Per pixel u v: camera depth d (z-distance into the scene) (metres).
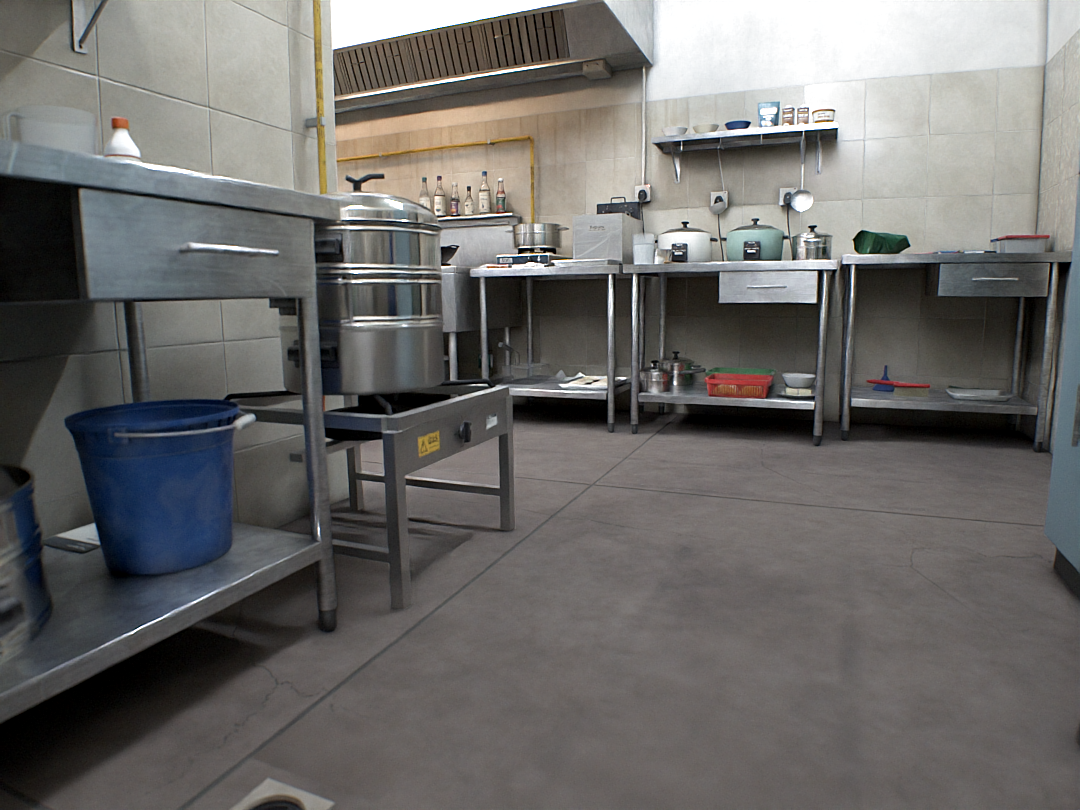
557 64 3.692
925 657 1.204
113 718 1.039
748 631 1.325
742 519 2.008
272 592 1.525
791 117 3.305
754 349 3.680
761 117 3.398
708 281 3.721
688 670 1.188
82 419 1.168
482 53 3.826
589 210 3.922
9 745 0.959
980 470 2.515
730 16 3.472
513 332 4.225
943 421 3.366
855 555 1.706
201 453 1.131
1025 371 3.184
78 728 1.009
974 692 1.086
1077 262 1.444
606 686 1.143
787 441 3.093
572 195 3.947
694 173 3.663
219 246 0.955
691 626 1.351
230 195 1.010
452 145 4.130
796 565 1.651
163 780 0.900
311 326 1.242
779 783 0.894
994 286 2.734
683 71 3.608
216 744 0.983
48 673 0.812
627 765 0.941
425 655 1.251
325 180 1.995
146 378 1.460
